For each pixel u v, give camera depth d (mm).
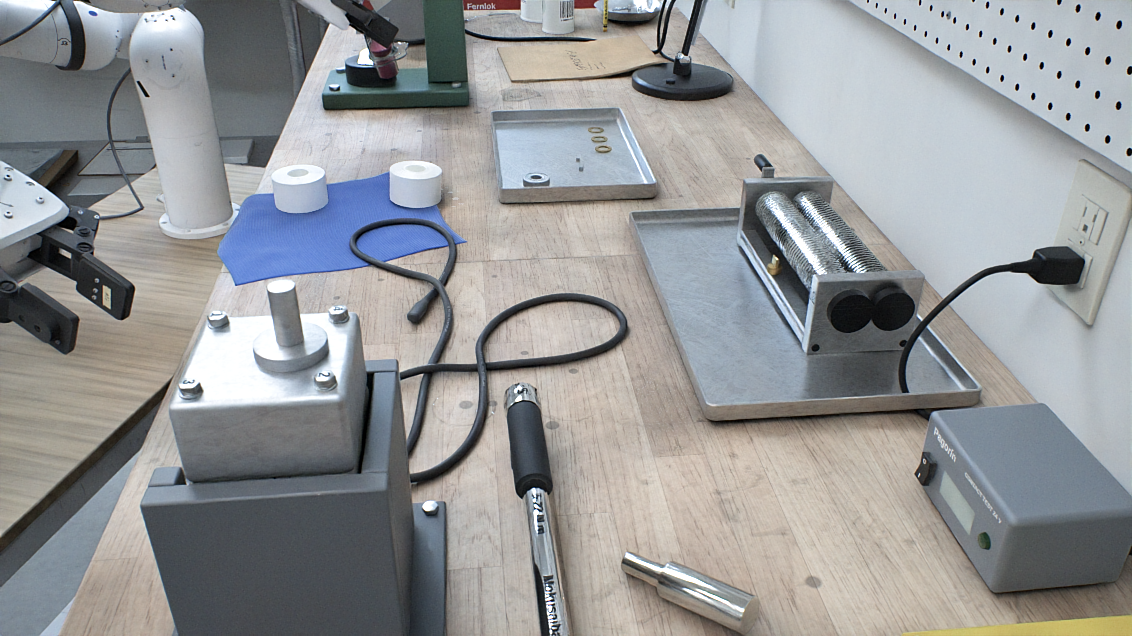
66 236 622
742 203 1041
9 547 896
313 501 491
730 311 936
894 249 1070
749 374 838
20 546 910
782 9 1438
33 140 3349
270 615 529
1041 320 819
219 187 1426
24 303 577
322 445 495
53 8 1250
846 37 1204
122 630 598
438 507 682
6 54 1260
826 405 783
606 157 1302
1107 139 687
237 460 494
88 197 2891
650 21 1988
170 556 499
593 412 800
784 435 774
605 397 818
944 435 671
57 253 637
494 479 724
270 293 490
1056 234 783
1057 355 799
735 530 679
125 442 1042
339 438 494
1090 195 738
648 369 856
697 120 1447
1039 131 809
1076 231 757
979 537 625
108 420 1035
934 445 686
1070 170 770
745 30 1630
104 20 1285
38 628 1719
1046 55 754
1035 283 825
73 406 1057
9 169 633
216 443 487
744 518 689
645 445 762
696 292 970
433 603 608
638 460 745
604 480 724
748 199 1033
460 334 906
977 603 622
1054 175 791
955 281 961
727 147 1348
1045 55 755
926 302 966
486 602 619
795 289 977
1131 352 709
